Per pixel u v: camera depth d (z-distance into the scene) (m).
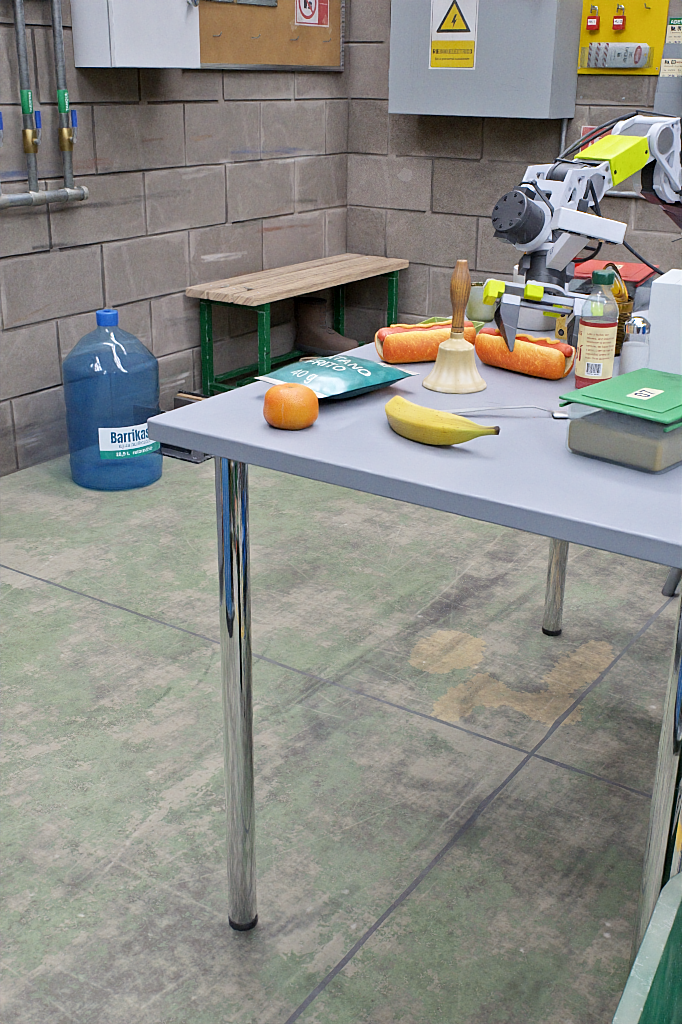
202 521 2.941
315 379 1.317
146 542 2.806
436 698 2.121
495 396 1.379
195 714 2.058
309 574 2.639
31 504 3.041
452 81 3.798
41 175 3.131
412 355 1.511
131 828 1.746
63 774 1.877
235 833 1.481
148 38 3.140
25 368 3.231
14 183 3.066
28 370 3.242
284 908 1.583
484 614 2.454
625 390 1.170
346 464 1.131
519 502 1.037
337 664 2.238
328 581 2.604
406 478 1.094
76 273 3.318
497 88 3.717
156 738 1.982
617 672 2.223
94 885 1.623
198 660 2.246
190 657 2.258
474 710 2.083
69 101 3.158
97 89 3.232
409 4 3.802
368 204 4.376
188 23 3.258
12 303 3.144
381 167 4.295
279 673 2.202
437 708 2.088
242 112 3.786
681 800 1.089
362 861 1.679
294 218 4.156
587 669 2.232
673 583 2.533
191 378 3.856
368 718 2.052
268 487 3.189
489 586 2.589
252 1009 1.412
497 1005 1.423
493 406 1.337
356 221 4.431
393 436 1.221
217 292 3.631
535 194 1.458
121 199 3.405
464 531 2.900
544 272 1.475
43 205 3.158
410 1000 1.429
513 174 4.004
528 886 1.632
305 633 2.361
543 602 2.514
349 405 1.333
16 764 1.903
